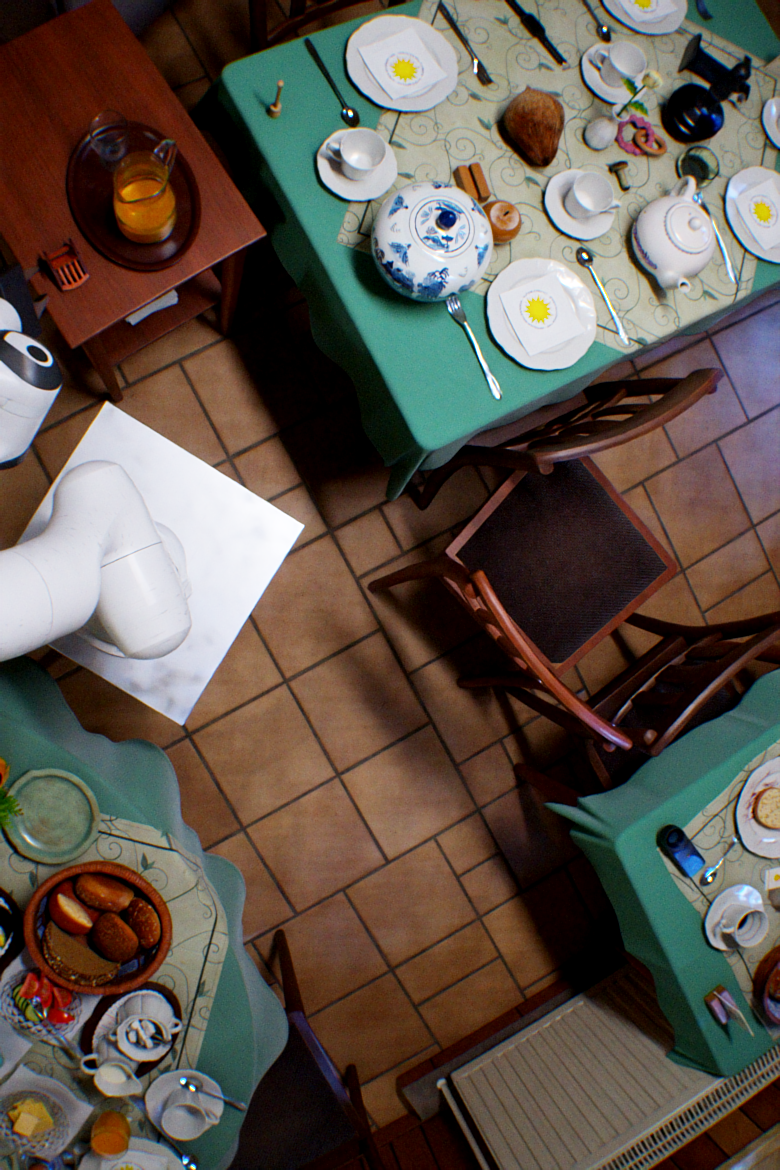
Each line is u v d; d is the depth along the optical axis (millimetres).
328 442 2211
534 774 2193
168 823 1465
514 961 2357
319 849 2234
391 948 2282
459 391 1505
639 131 1551
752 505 2472
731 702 1956
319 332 1612
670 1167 1683
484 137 1502
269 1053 1515
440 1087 2234
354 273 1462
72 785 1374
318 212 1445
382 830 2267
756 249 1606
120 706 2122
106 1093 1310
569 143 1537
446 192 1323
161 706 1392
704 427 2432
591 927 2403
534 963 2369
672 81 1581
